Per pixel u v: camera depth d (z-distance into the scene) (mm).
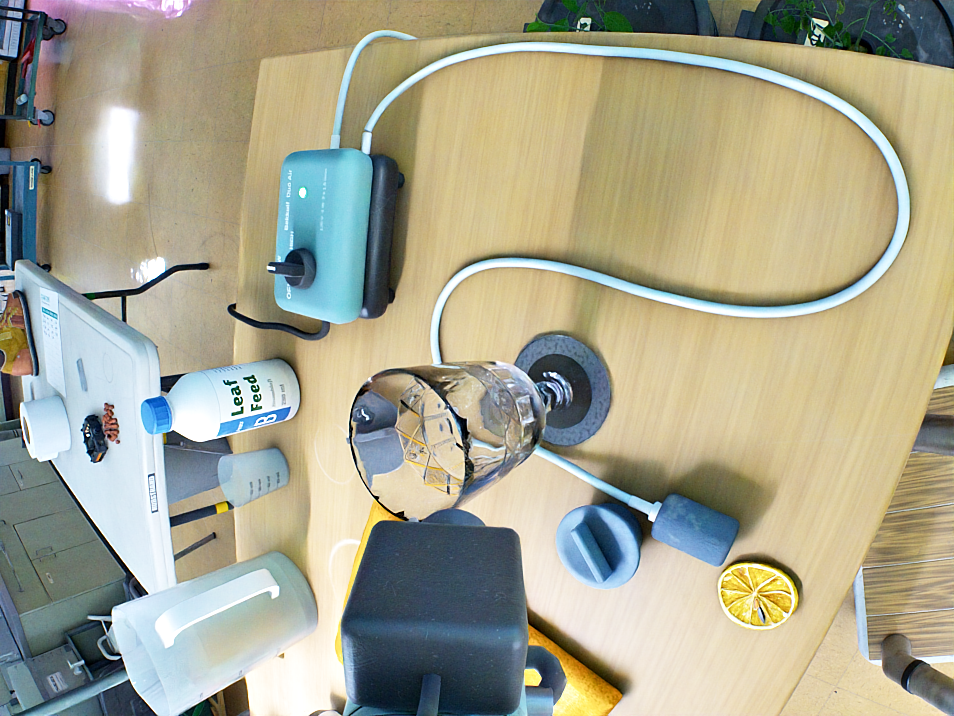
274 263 381
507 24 1201
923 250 233
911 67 218
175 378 1116
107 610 3097
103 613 3075
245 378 483
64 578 2976
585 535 333
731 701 324
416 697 90
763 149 271
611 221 328
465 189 385
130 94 2434
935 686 636
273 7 1680
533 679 399
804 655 293
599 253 336
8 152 4381
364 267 396
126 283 2662
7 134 4482
